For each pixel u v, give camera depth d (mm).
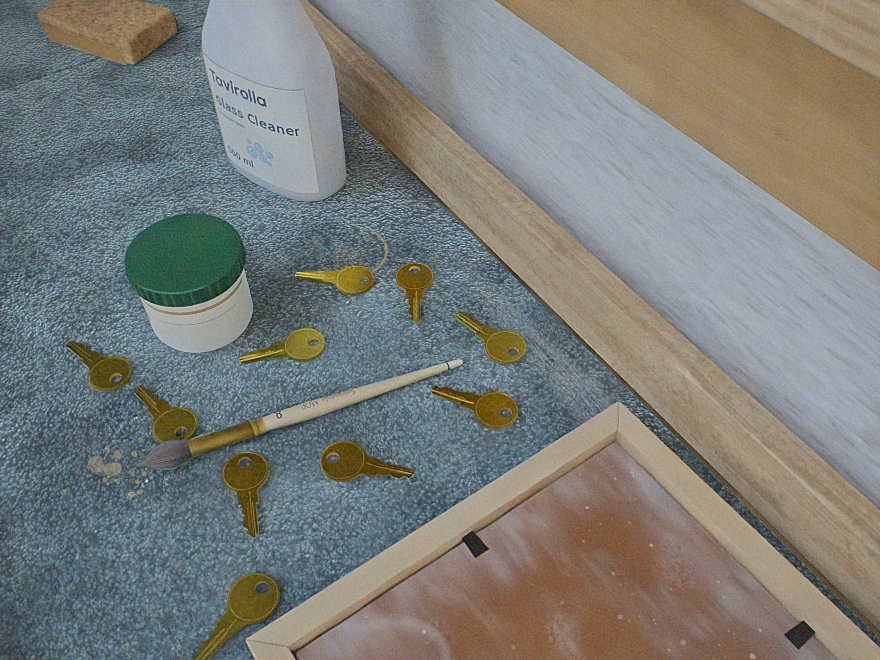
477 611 425
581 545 447
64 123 722
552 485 471
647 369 506
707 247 484
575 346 554
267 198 654
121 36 761
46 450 508
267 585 450
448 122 682
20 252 619
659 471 467
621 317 506
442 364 540
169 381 540
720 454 480
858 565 421
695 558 441
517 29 550
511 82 581
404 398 529
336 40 707
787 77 367
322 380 539
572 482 472
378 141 709
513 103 590
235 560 460
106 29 770
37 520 477
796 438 446
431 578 436
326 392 533
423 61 674
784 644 412
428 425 515
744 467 466
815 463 436
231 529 472
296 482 491
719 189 456
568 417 518
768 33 365
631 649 411
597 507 461
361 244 620
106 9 793
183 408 523
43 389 537
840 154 361
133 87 755
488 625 420
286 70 565
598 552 444
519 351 549
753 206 441
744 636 414
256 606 440
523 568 439
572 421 516
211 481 492
